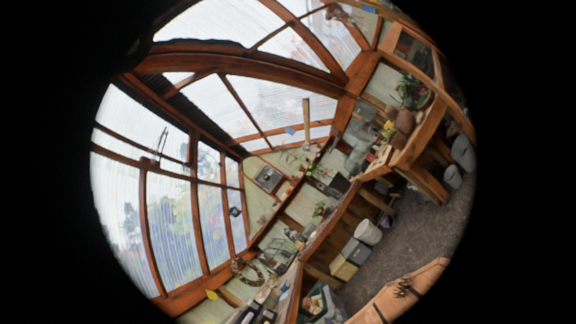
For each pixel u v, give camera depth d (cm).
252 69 89.5
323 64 125.1
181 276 82.6
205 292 83.5
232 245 170.8
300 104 159.8
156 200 88.6
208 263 114.2
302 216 226.1
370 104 117.6
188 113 135.8
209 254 133.4
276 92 134.6
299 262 155.3
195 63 71.6
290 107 162.2
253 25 87.2
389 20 77.7
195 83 100.5
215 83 108.6
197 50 73.1
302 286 185.5
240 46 88.9
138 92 71.9
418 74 50.8
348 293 124.4
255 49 89.6
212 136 179.2
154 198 86.6
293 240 193.1
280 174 235.2
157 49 57.5
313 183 229.7
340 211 169.7
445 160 89.5
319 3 104.6
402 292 16.1
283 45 103.5
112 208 45.8
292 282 105.4
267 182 231.0
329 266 181.0
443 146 86.2
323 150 236.2
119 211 51.5
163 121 107.0
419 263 68.2
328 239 212.0
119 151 58.8
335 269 157.4
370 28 106.4
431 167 118.7
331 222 168.2
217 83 109.2
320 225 192.4
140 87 67.5
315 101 157.0
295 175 232.6
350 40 133.3
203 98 120.5
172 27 58.0
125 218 54.4
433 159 112.8
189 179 124.4
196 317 54.0
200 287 85.4
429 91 58.8
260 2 79.7
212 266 129.7
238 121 170.6
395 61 56.3
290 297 80.7
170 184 109.2
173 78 86.4
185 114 135.3
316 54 116.8
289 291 89.5
